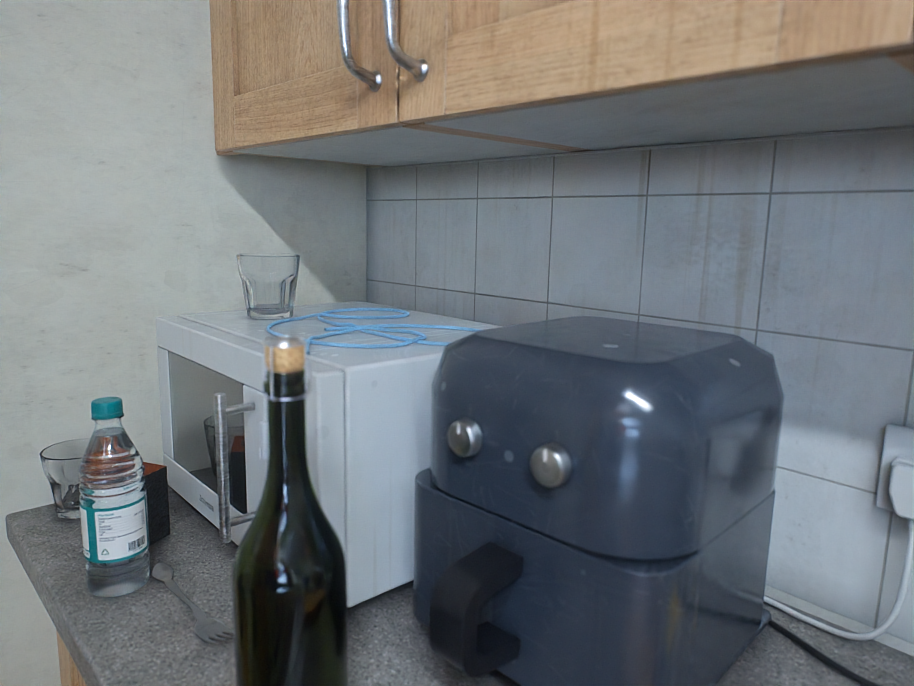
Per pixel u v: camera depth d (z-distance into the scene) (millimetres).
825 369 692
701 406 488
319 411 631
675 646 495
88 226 941
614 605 484
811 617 713
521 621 551
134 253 988
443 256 1111
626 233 850
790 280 709
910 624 659
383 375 674
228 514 728
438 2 614
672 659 494
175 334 901
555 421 505
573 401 498
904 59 384
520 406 529
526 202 966
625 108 562
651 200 819
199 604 713
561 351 540
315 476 646
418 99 648
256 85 899
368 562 696
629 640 482
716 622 558
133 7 941
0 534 921
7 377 900
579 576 504
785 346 719
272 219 1131
